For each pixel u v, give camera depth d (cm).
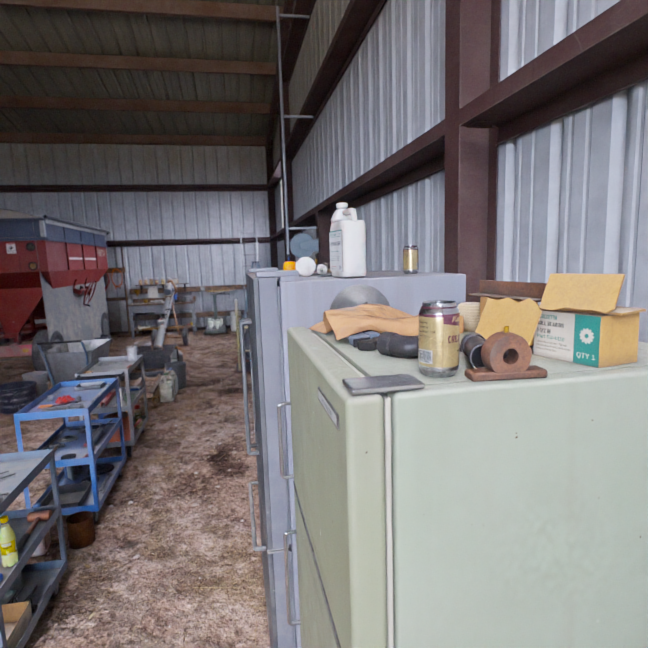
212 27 819.1
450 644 75.7
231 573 277.5
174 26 810.9
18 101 984.5
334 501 80.1
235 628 235.8
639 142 144.0
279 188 1156.5
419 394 68.8
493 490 73.3
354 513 69.4
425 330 75.5
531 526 75.6
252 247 1288.3
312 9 619.8
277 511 178.9
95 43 840.2
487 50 217.3
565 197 176.3
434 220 290.5
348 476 68.9
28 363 913.9
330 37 536.9
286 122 906.4
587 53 138.5
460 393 69.9
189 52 885.8
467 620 75.7
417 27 298.3
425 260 307.8
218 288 1266.0
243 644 225.7
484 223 228.7
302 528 130.2
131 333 1222.2
